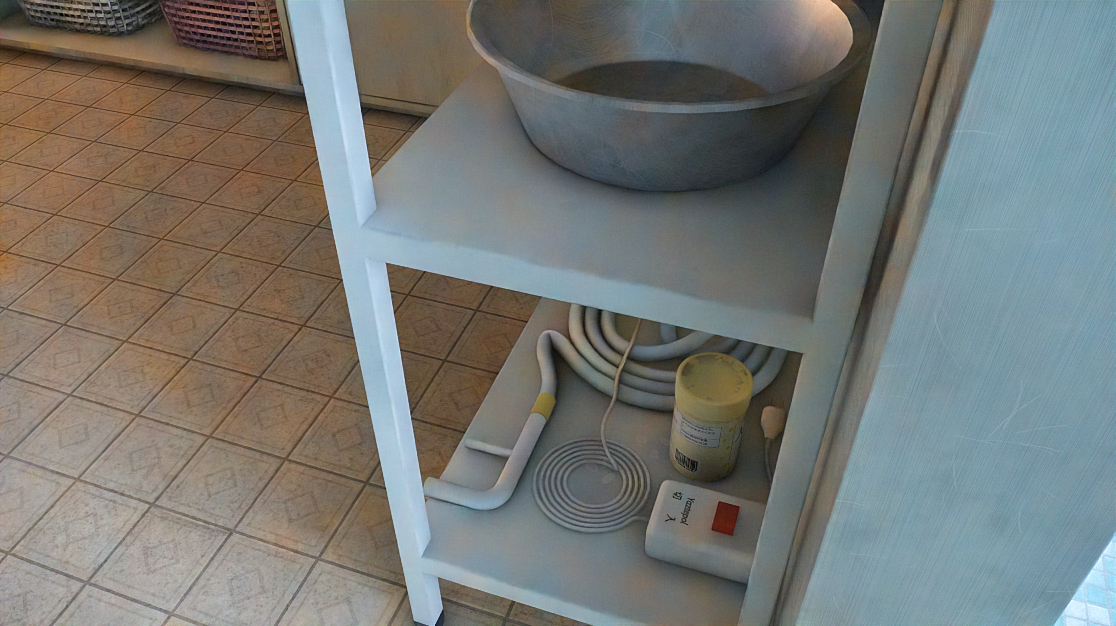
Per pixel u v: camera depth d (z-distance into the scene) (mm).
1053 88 293
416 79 1786
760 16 766
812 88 578
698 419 893
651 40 809
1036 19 282
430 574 899
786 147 663
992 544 432
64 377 1288
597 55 804
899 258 436
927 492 425
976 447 398
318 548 1063
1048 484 398
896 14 418
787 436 612
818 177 670
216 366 1304
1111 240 318
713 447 914
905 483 426
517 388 1061
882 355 385
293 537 1075
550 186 662
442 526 910
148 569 1041
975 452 400
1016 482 403
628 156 621
